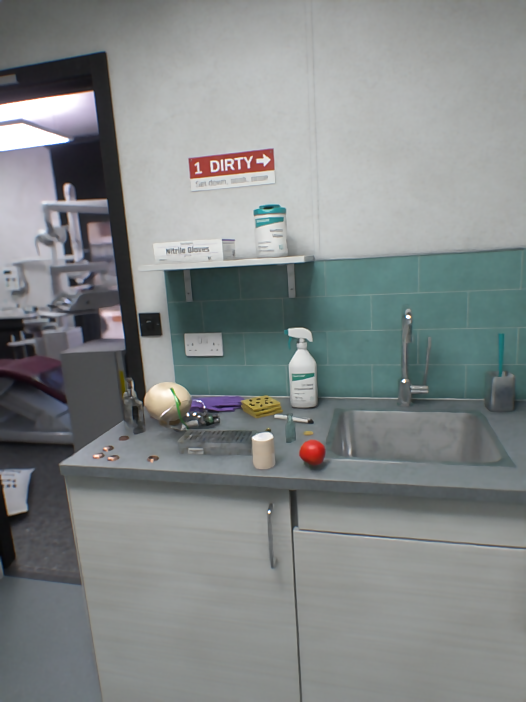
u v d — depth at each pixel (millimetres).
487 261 1451
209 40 1508
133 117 1619
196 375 1768
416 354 1562
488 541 1037
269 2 1444
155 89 1581
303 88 1474
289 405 1608
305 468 1134
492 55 1339
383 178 1476
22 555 2397
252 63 1493
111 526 1273
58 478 3243
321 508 1115
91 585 1336
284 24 1447
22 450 3782
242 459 1205
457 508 1037
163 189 1650
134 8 1541
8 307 5658
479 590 1066
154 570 1272
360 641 1169
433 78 1385
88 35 1595
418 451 1485
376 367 1603
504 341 1490
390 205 1488
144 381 1833
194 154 1598
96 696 1590
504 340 1489
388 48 1396
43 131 3618
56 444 3849
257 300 1650
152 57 1561
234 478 1129
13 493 2833
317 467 1135
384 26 1386
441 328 1526
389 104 1427
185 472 1158
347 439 1521
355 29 1405
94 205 4268
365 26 1397
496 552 1038
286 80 1480
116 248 1728
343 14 1404
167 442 1348
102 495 1258
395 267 1518
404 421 1481
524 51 1320
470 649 1103
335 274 1568
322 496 1107
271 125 1520
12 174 5262
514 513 1010
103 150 1659
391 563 1103
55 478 3246
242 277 1644
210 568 1227
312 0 1415
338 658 1195
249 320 1673
